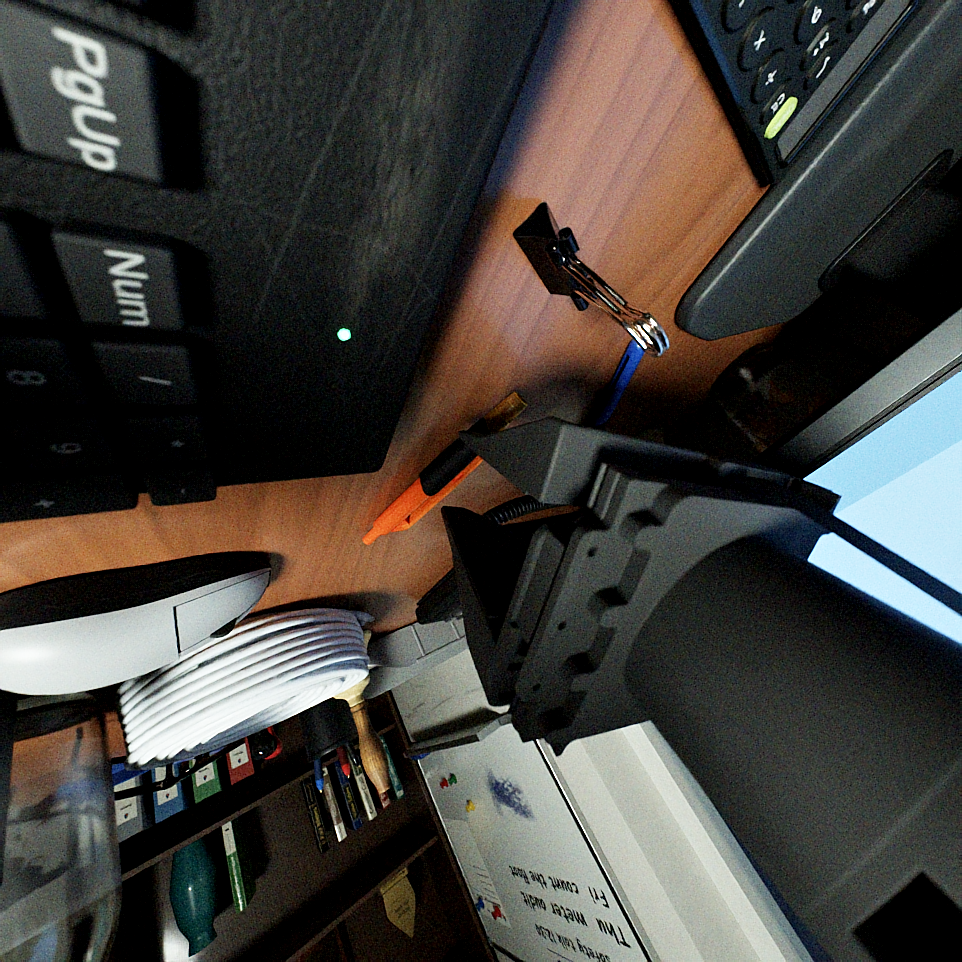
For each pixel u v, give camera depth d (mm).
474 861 1014
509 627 91
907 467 163
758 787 51
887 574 174
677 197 126
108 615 120
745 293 186
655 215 128
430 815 1190
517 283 124
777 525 84
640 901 566
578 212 112
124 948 800
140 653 127
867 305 305
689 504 69
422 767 1243
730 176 130
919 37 102
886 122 127
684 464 98
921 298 192
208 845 989
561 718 86
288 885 1100
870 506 176
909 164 163
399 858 1127
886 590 176
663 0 74
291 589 226
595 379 208
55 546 108
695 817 585
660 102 94
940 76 119
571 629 79
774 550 75
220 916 987
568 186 103
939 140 158
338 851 1215
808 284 223
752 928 516
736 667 59
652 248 142
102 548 119
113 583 127
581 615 78
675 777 620
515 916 868
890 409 164
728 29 77
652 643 75
